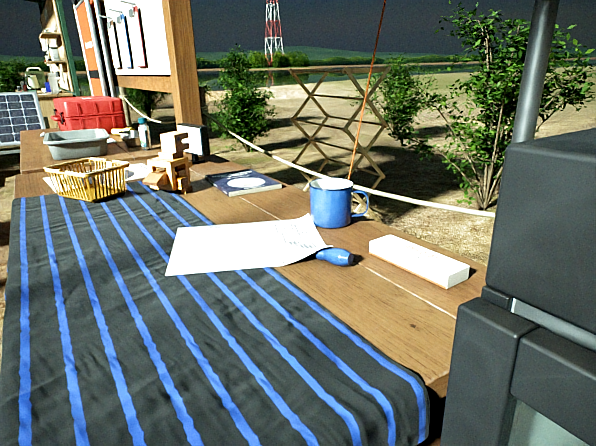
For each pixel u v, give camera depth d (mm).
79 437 372
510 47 2967
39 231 859
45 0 6213
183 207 986
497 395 195
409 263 646
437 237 2745
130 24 1927
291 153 5572
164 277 652
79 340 505
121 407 403
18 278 658
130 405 405
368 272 654
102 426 382
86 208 995
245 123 5491
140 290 615
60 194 1068
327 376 436
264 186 1100
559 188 171
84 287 629
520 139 608
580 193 165
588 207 163
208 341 497
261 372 444
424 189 3806
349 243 763
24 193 1139
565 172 168
